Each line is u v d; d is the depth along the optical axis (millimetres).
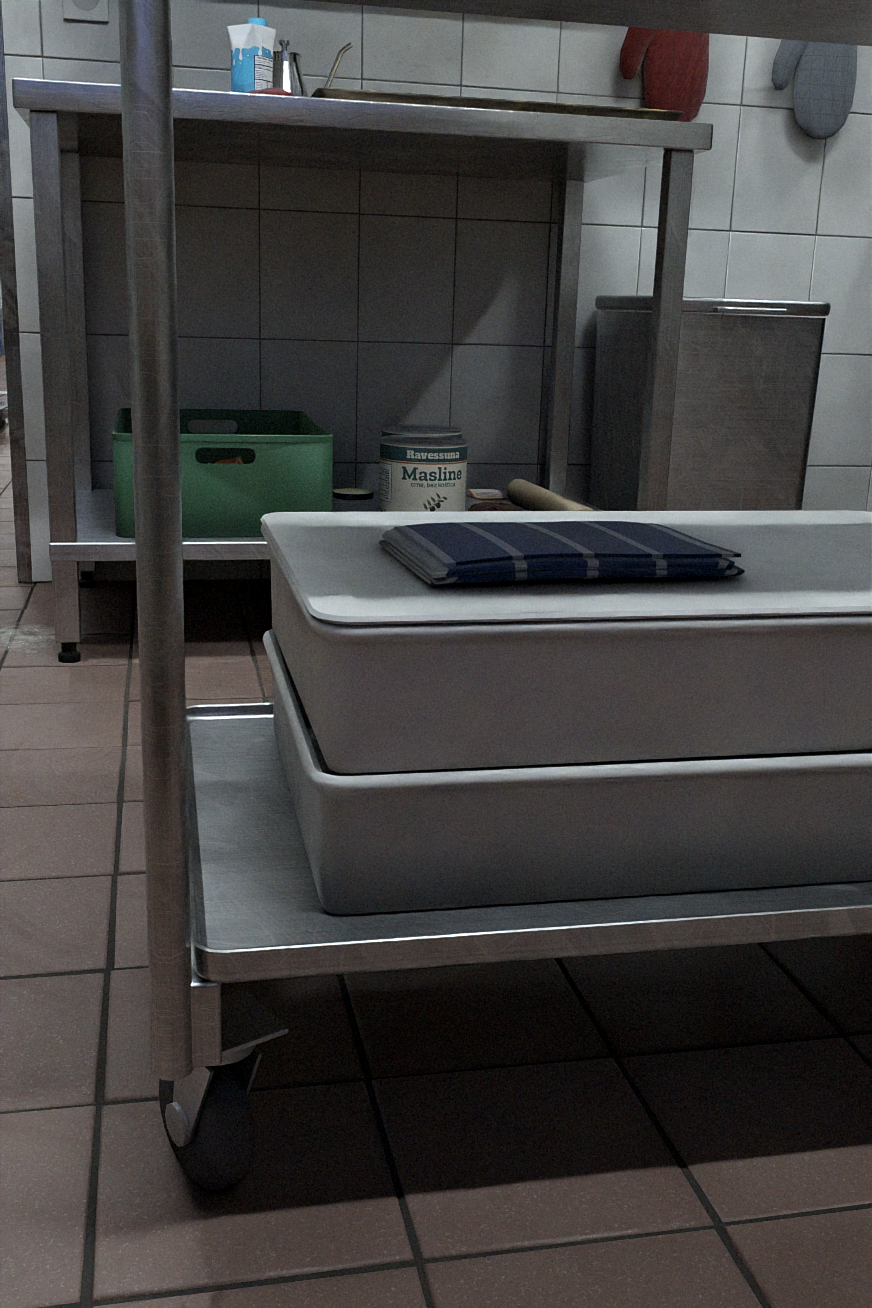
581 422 2851
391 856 836
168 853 741
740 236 2812
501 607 810
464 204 2673
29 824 1476
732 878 895
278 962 778
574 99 2663
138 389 673
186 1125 858
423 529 976
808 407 2538
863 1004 1149
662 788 863
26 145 2476
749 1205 886
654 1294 802
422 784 817
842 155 2810
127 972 1161
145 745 727
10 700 1924
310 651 869
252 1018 851
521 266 2732
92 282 2566
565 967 1200
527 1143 942
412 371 2744
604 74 2661
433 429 2546
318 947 781
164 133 642
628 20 1116
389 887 842
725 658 844
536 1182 901
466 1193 887
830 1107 999
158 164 643
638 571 899
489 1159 923
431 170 2548
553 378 2755
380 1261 823
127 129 640
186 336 2632
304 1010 1110
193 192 2560
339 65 2553
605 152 2162
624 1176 910
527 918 849
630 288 2793
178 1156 891
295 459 2146
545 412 2828
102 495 2563
